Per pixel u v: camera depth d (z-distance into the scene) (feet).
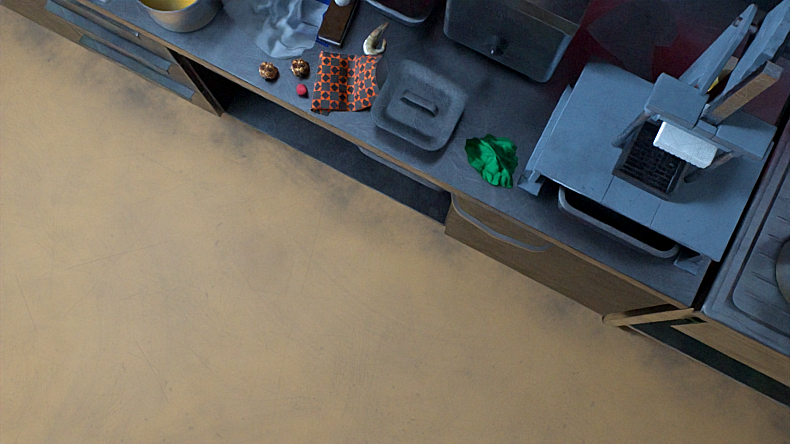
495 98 5.302
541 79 5.158
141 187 8.118
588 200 5.169
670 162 4.761
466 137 5.257
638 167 4.786
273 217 8.048
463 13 4.811
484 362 7.770
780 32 3.367
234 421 7.695
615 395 7.701
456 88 5.091
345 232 8.013
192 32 5.409
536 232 5.207
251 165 8.147
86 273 7.967
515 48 4.907
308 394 7.733
